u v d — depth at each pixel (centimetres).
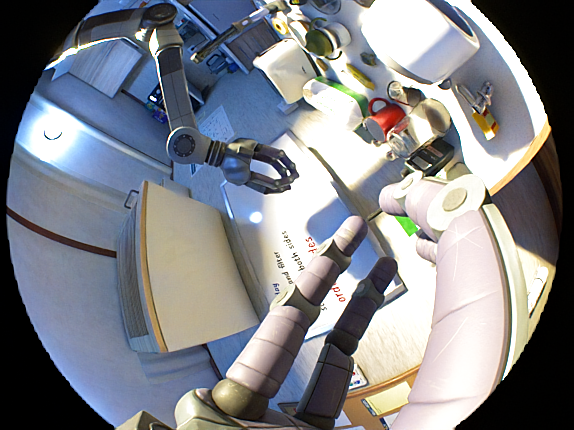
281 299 8.5
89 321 23.8
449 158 24.6
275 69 51.3
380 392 26.7
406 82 24.3
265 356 5.2
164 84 27.3
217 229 72.1
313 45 27.5
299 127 73.4
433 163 25.4
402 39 8.7
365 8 13.8
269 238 63.0
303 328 7.0
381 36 10.4
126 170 84.1
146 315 27.6
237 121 99.4
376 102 41.5
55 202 27.2
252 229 67.7
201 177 99.3
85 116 52.4
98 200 56.0
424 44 7.2
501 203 25.0
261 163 75.7
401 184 7.4
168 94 28.9
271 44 105.5
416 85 22.3
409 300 36.8
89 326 22.3
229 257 67.5
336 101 47.2
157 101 111.9
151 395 22.2
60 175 30.8
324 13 22.7
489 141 12.4
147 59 90.7
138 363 30.9
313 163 60.0
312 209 58.4
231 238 73.4
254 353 5.3
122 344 31.3
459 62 6.3
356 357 37.5
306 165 64.4
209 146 32.6
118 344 29.6
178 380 38.8
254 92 103.1
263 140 81.7
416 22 5.4
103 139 68.3
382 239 46.2
